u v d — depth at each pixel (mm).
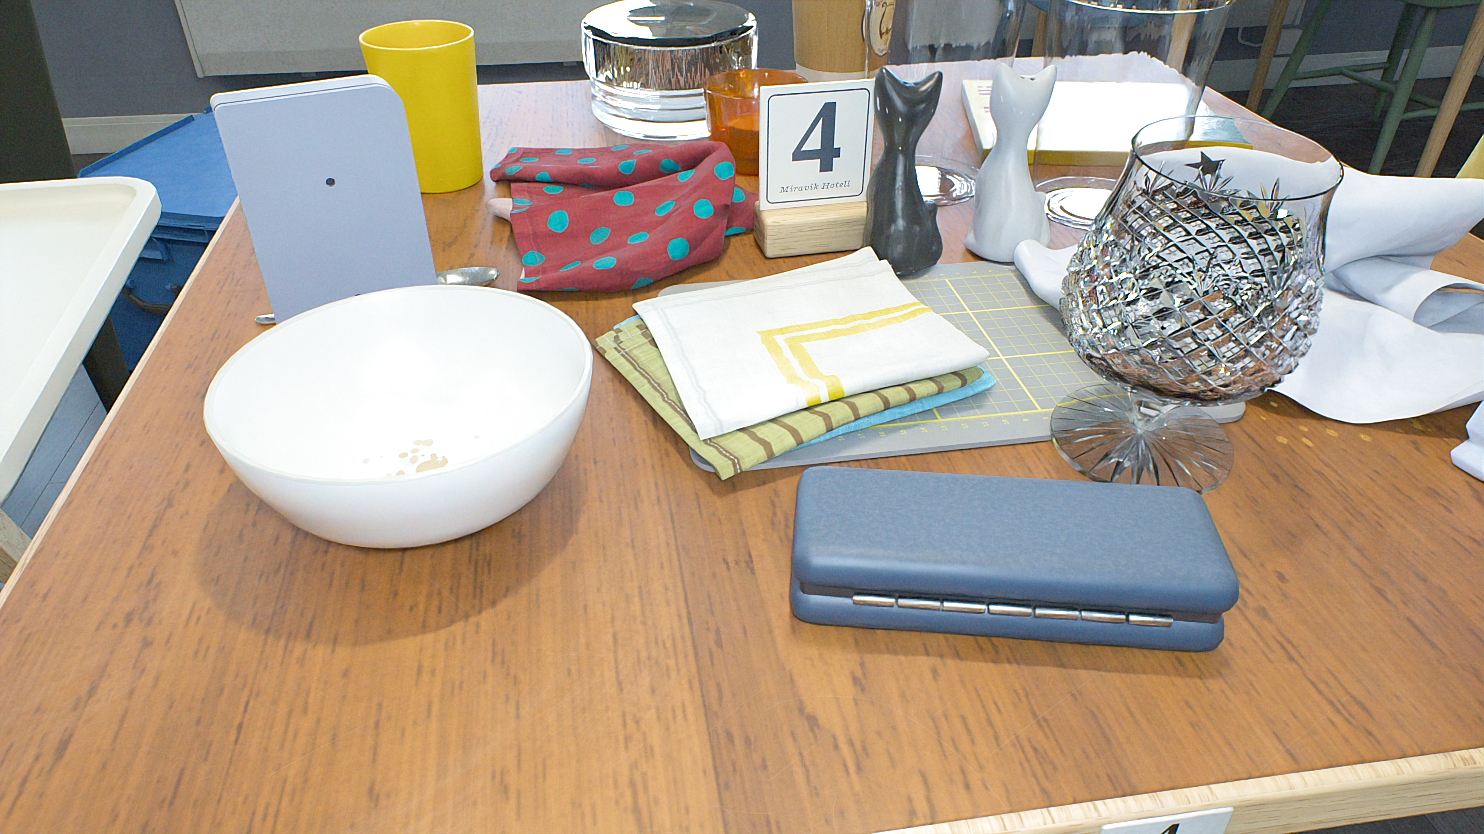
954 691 363
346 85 473
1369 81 2802
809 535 376
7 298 623
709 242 621
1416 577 411
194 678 369
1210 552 367
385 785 332
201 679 369
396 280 522
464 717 354
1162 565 362
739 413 470
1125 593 360
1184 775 335
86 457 479
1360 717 355
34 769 339
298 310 507
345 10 2678
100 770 338
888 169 599
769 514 442
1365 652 379
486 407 483
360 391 478
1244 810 334
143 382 529
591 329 573
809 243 643
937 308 585
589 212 645
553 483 460
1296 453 478
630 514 442
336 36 2708
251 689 365
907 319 542
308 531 396
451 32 726
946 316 577
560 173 713
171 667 373
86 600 401
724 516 441
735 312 554
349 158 482
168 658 377
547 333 468
